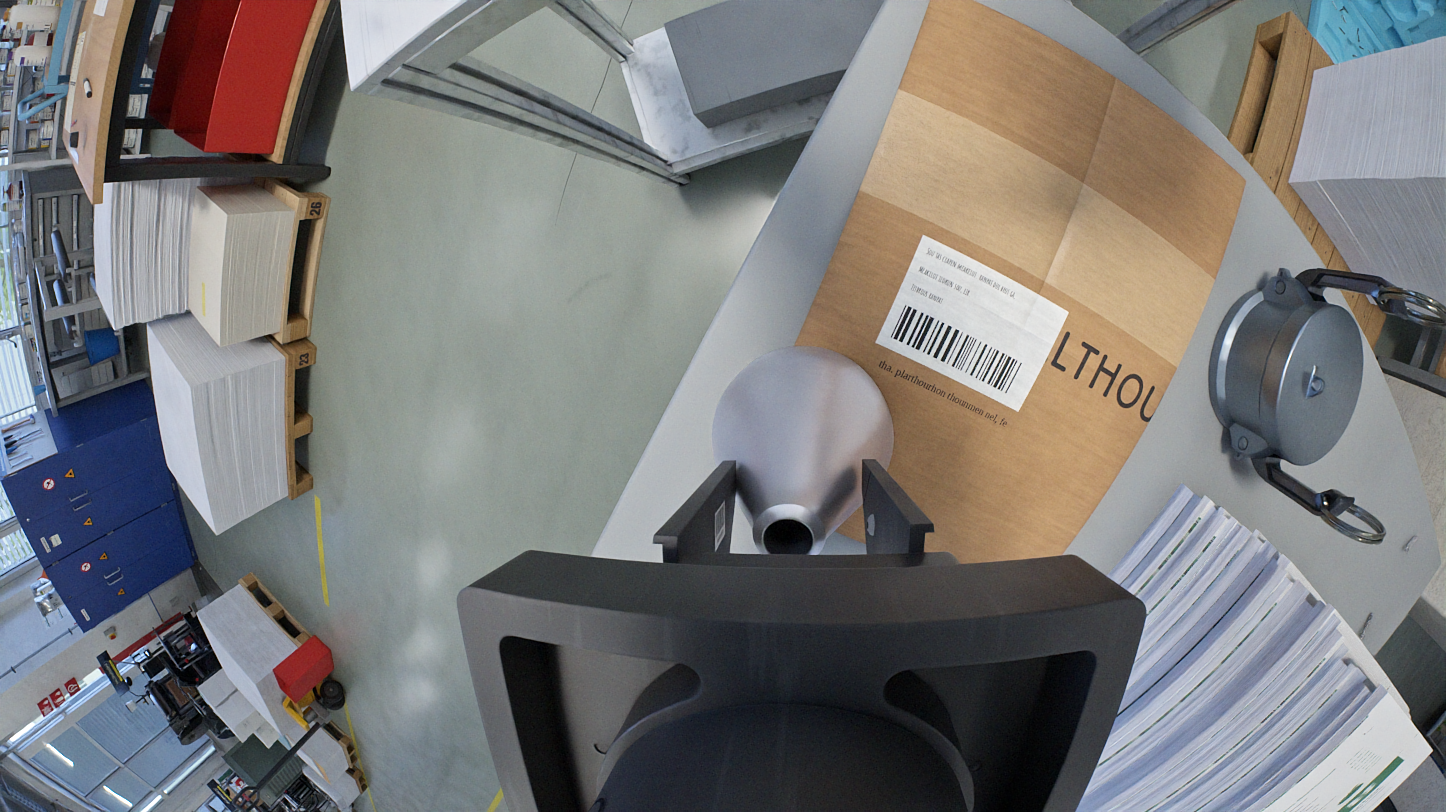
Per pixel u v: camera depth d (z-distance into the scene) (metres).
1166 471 0.172
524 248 1.119
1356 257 0.393
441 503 1.470
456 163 1.098
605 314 1.115
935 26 0.147
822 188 0.185
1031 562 0.060
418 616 1.759
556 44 0.943
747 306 0.208
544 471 1.300
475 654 0.064
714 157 0.819
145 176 0.627
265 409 1.329
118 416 1.957
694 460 0.237
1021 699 0.058
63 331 1.657
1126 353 0.162
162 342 1.019
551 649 0.076
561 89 0.976
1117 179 0.143
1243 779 0.062
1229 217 0.127
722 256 1.006
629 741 0.058
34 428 1.321
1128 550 0.188
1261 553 0.106
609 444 1.216
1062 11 0.129
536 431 1.267
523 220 1.098
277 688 2.067
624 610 0.058
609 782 0.051
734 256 1.000
